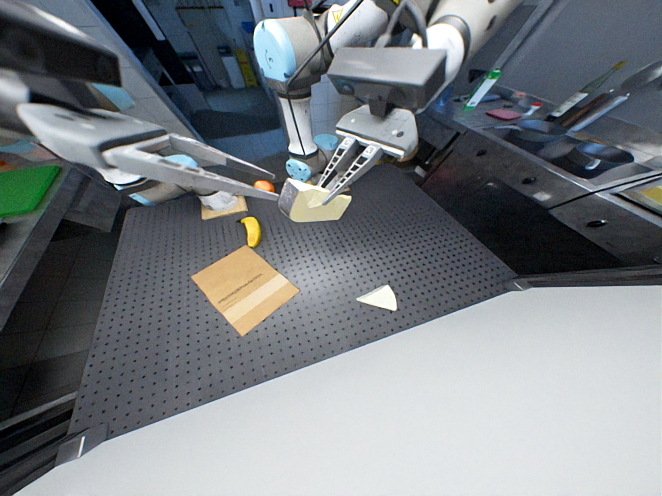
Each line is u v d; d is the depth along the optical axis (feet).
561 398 0.450
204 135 8.338
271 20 0.688
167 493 0.518
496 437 0.405
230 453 0.600
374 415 0.577
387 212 1.940
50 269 2.872
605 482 0.291
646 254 1.931
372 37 0.781
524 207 2.841
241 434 0.680
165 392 1.076
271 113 9.800
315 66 0.891
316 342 1.231
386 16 0.688
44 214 1.855
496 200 3.176
